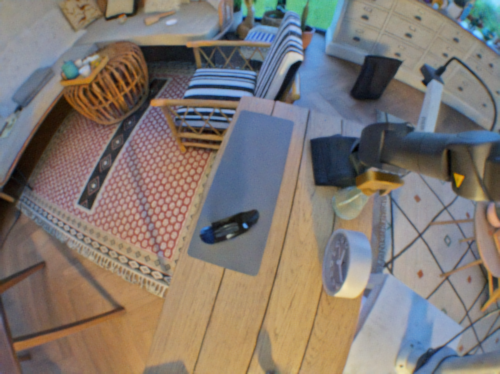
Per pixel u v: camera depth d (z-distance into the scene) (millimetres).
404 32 1231
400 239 1052
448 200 1143
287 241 432
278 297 387
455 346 317
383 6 1116
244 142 527
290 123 552
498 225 571
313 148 503
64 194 1179
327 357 331
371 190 342
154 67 1688
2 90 929
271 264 414
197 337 354
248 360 335
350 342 341
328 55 1769
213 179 487
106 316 794
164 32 1201
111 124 1412
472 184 140
